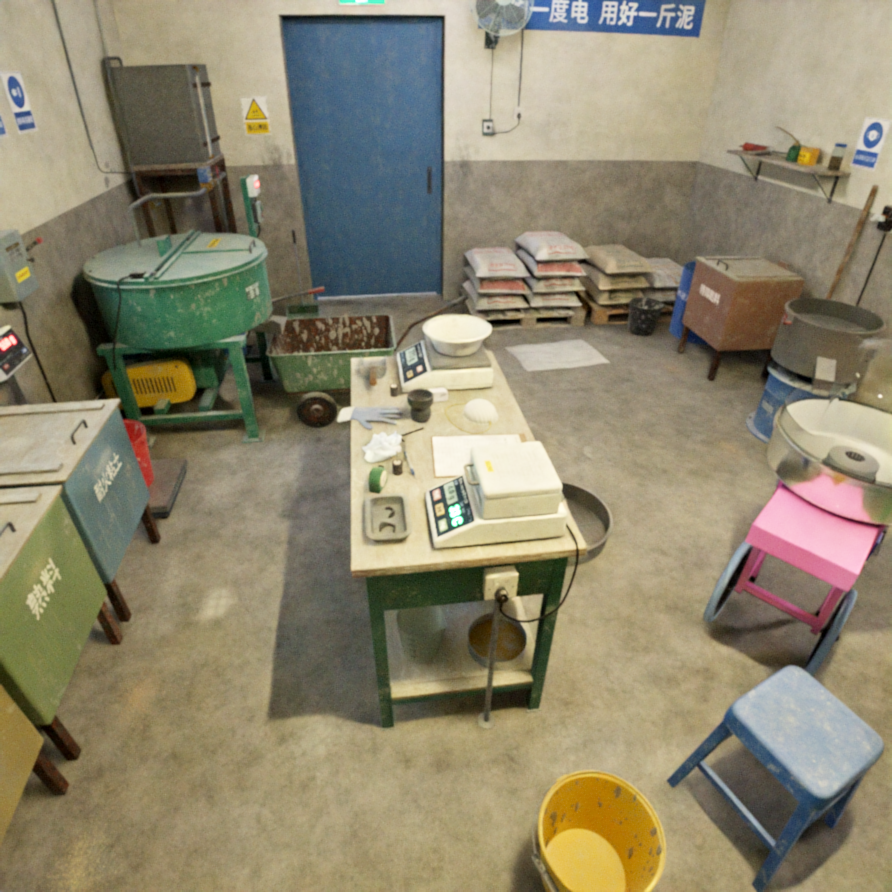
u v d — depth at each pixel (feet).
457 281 16.873
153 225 13.154
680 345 13.978
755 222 13.618
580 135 15.015
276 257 15.766
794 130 12.024
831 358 9.363
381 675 5.493
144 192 12.681
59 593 5.563
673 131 15.244
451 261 16.509
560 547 4.709
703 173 15.562
